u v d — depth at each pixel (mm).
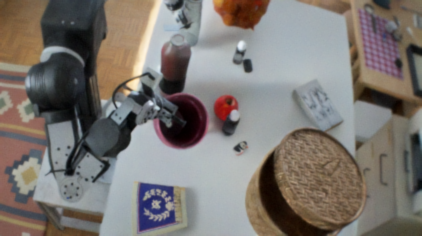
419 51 1498
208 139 1253
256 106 1311
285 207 1176
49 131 815
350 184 977
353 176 995
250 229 1151
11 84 2148
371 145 1675
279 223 1156
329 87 1368
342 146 1039
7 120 2064
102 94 2164
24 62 2219
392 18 1593
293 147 978
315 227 1157
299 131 1015
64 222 1744
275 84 1352
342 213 910
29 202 1899
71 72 787
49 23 801
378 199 1511
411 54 1457
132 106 814
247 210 1137
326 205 909
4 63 2201
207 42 1401
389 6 1597
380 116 1909
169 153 1226
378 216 1478
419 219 1320
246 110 1303
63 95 775
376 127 1880
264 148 1254
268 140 1266
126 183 1181
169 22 1426
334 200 925
